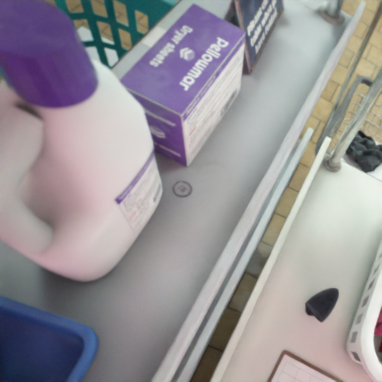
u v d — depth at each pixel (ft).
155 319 1.312
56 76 0.722
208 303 1.352
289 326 2.896
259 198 1.490
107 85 0.871
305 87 1.980
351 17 2.343
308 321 2.963
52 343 1.174
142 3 2.537
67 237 1.028
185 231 1.466
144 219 1.340
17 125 0.756
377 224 3.558
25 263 1.240
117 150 0.952
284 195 6.675
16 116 0.754
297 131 1.691
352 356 2.821
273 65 1.960
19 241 0.905
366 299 3.194
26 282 1.221
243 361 2.684
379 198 3.687
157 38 1.329
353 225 3.459
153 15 2.593
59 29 0.705
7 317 1.159
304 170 7.033
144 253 1.382
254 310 2.848
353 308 3.141
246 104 1.803
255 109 1.810
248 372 2.668
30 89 0.730
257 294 2.675
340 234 3.372
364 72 8.674
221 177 1.609
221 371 2.405
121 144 0.958
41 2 0.713
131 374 1.226
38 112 0.786
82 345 1.197
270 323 2.853
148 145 1.115
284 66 1.984
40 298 1.218
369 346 2.102
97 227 1.061
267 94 1.872
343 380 2.883
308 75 2.021
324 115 7.733
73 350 1.186
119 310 1.284
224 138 1.688
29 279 1.227
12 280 1.210
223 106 1.661
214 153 1.641
